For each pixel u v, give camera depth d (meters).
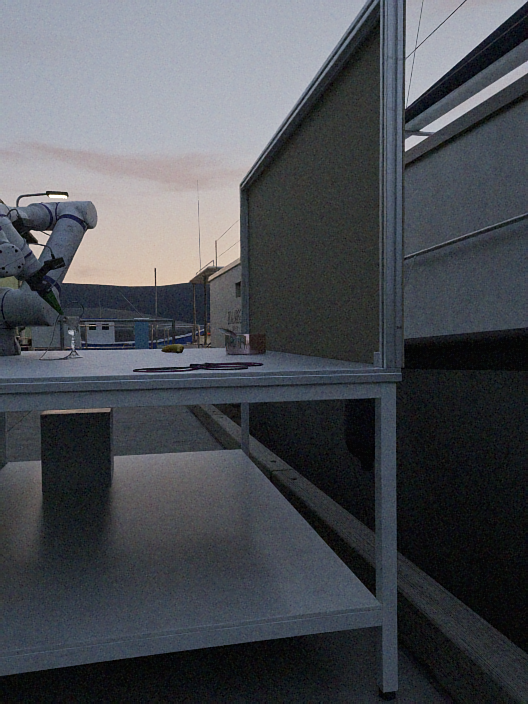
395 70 1.345
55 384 1.202
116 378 1.231
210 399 1.282
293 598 1.423
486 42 5.987
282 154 2.416
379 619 1.388
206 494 2.333
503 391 2.428
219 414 5.167
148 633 1.272
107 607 1.389
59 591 1.479
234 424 4.592
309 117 2.043
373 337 1.527
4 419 2.918
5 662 1.211
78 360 1.901
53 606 1.399
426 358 2.982
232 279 8.867
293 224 2.269
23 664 1.218
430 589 1.651
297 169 2.201
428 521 3.364
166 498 2.283
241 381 1.286
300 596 1.433
